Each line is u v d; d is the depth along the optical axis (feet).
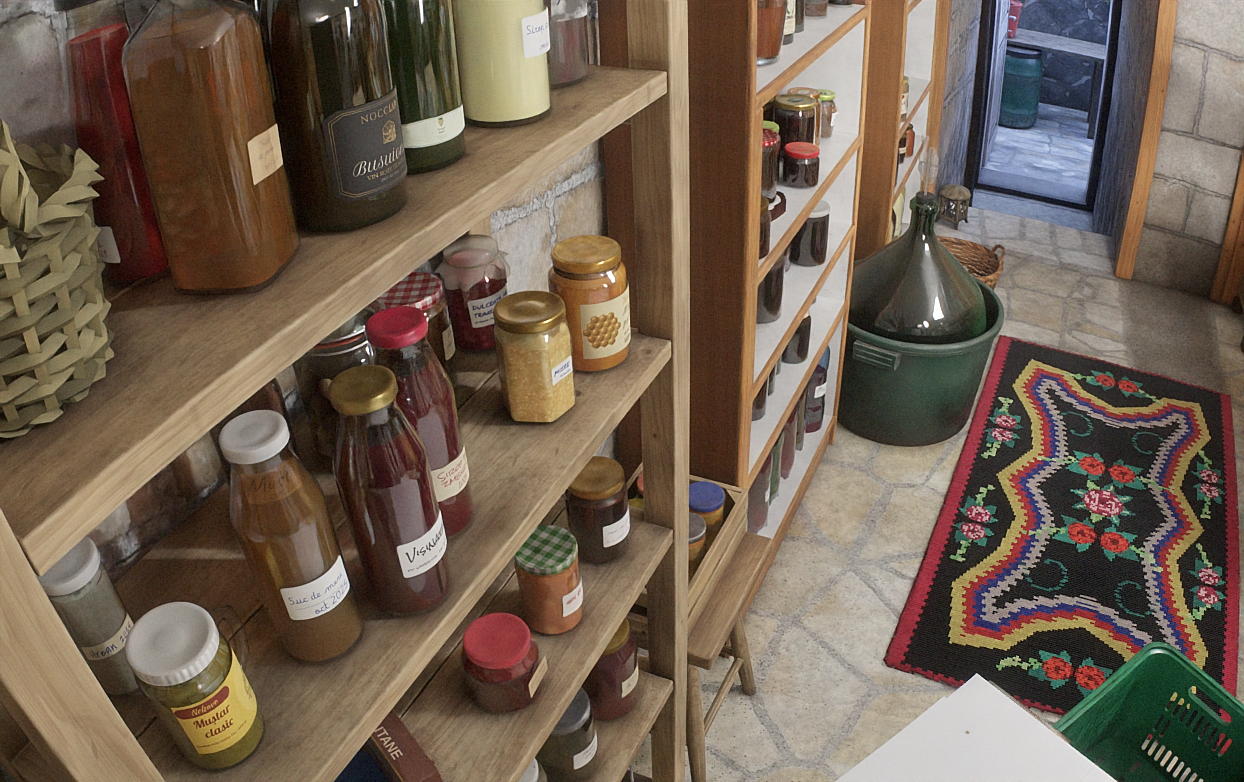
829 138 6.666
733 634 5.714
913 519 7.539
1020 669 6.133
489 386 3.160
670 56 2.777
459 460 2.446
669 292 3.258
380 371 2.066
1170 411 8.539
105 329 1.482
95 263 1.390
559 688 3.220
